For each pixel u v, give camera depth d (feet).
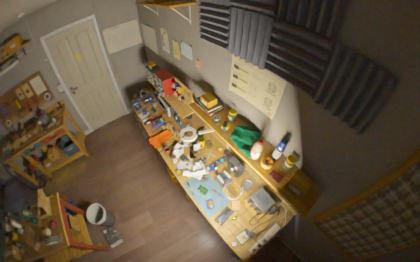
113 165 7.793
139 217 6.026
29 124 5.826
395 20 0.780
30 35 4.133
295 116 2.766
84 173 7.298
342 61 1.603
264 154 3.455
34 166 6.031
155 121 6.296
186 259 4.884
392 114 1.237
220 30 3.182
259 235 3.528
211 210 4.087
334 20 1.385
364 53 1.332
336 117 2.057
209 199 4.315
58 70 6.079
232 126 4.048
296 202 2.636
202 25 3.542
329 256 3.016
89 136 9.128
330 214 2.474
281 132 3.238
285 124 3.056
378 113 1.427
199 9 3.509
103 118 9.506
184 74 5.852
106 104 9.137
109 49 7.370
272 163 3.187
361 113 1.590
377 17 0.968
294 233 4.257
